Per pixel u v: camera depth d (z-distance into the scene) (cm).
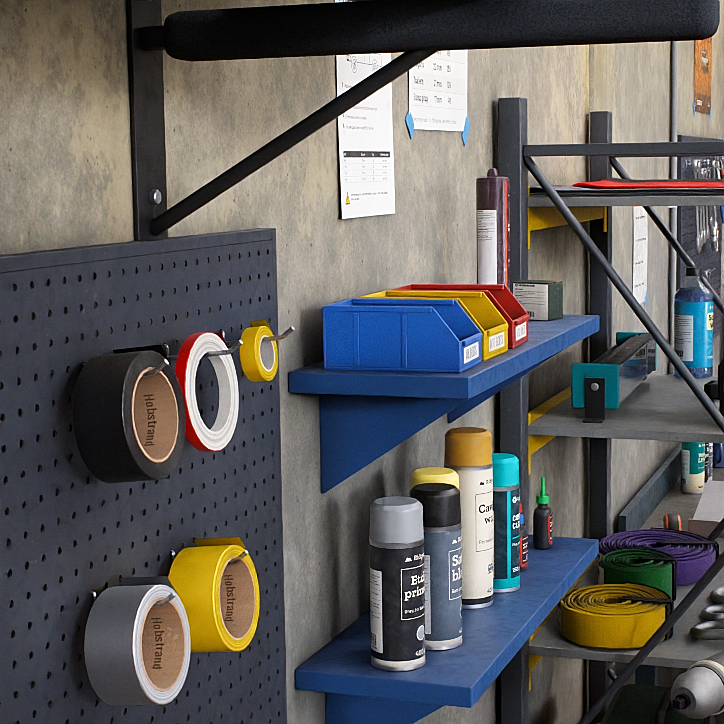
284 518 178.9
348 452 187.6
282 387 177.2
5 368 119.5
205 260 152.4
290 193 177.9
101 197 136.9
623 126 374.2
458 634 190.2
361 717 191.3
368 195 201.9
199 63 154.6
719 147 248.3
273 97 172.5
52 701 127.3
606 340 335.1
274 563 172.7
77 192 133.0
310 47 135.1
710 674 222.1
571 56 317.1
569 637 274.4
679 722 288.4
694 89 487.4
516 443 264.7
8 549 120.5
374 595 181.7
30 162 125.8
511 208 260.0
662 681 459.1
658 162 425.3
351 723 191.9
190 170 153.4
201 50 138.6
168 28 139.3
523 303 233.6
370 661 185.3
